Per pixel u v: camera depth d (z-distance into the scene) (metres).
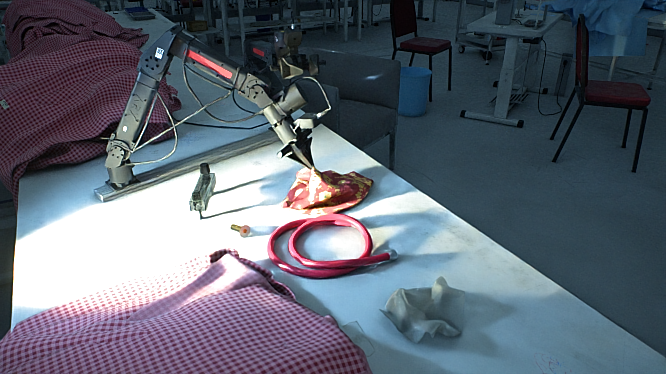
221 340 0.733
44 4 2.754
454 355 0.826
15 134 1.485
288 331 0.772
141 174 1.390
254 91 1.200
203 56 1.167
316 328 0.777
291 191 1.311
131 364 0.694
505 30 3.619
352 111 2.845
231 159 1.525
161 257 1.076
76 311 0.918
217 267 0.961
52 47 2.405
